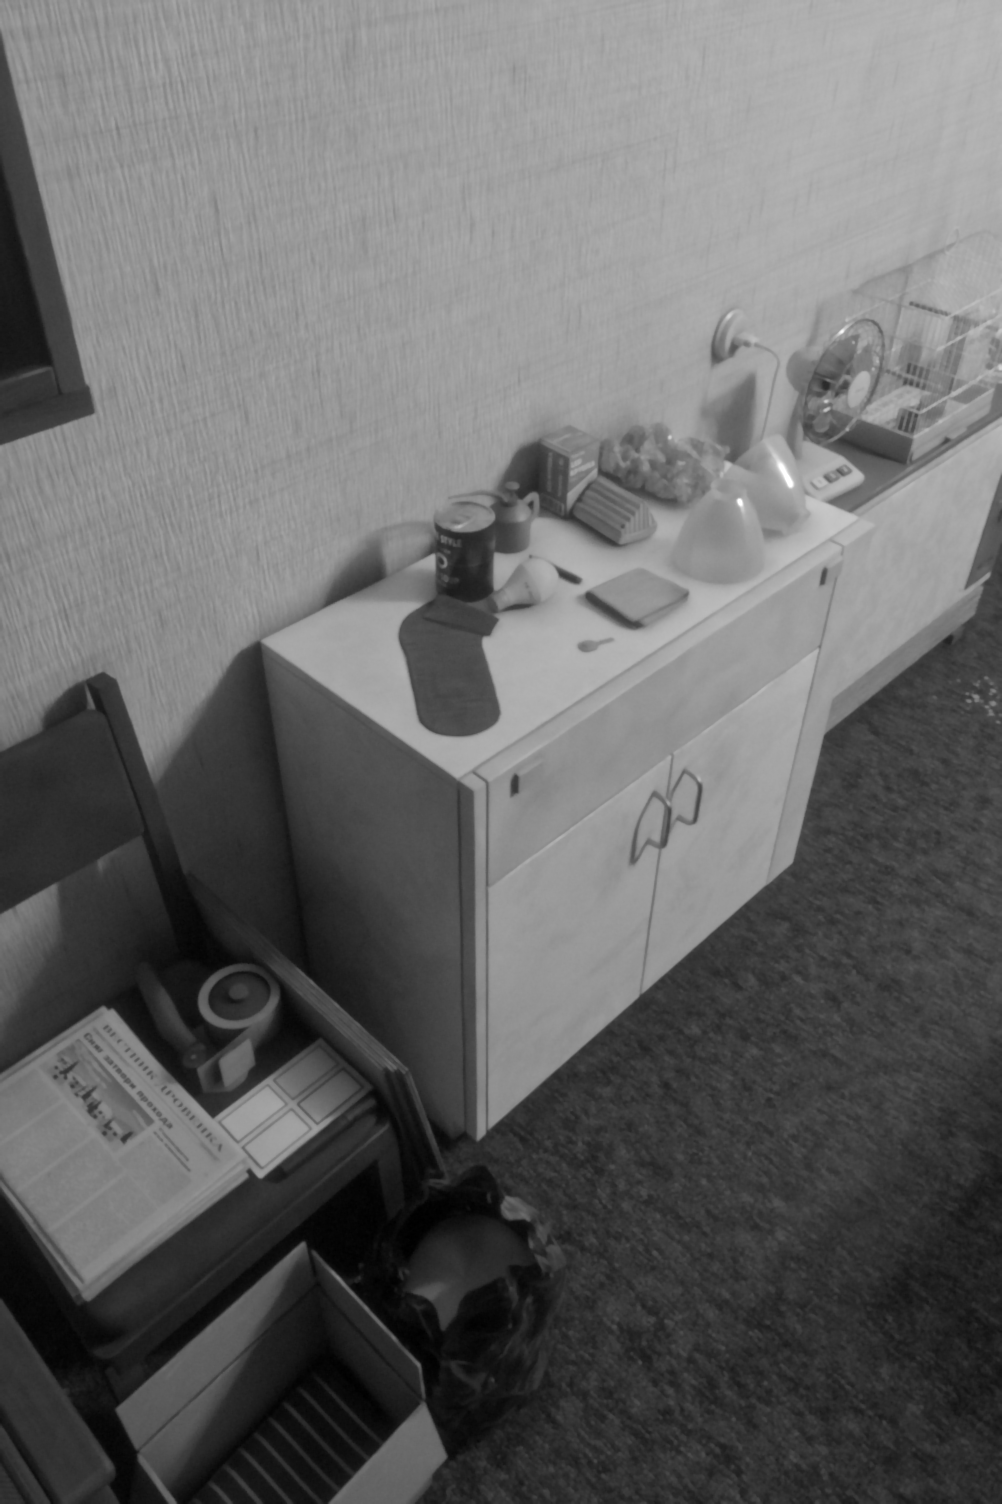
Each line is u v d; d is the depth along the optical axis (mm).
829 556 1726
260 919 1863
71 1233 1262
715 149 1770
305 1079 1436
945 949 2207
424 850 1494
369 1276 1449
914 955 2195
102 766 1396
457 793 1370
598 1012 1925
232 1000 1458
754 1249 1774
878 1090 1980
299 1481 1464
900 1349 1672
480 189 1484
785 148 1891
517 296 1618
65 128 1101
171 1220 1280
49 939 1563
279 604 1571
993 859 2382
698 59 1654
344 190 1343
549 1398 1616
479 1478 1544
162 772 1564
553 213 1593
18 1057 1627
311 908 1858
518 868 1502
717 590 1650
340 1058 1460
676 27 1596
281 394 1413
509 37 1408
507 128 1469
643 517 1726
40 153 1096
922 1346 1675
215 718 1586
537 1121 1926
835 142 1981
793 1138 1911
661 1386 1629
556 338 1714
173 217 1214
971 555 2716
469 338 1590
